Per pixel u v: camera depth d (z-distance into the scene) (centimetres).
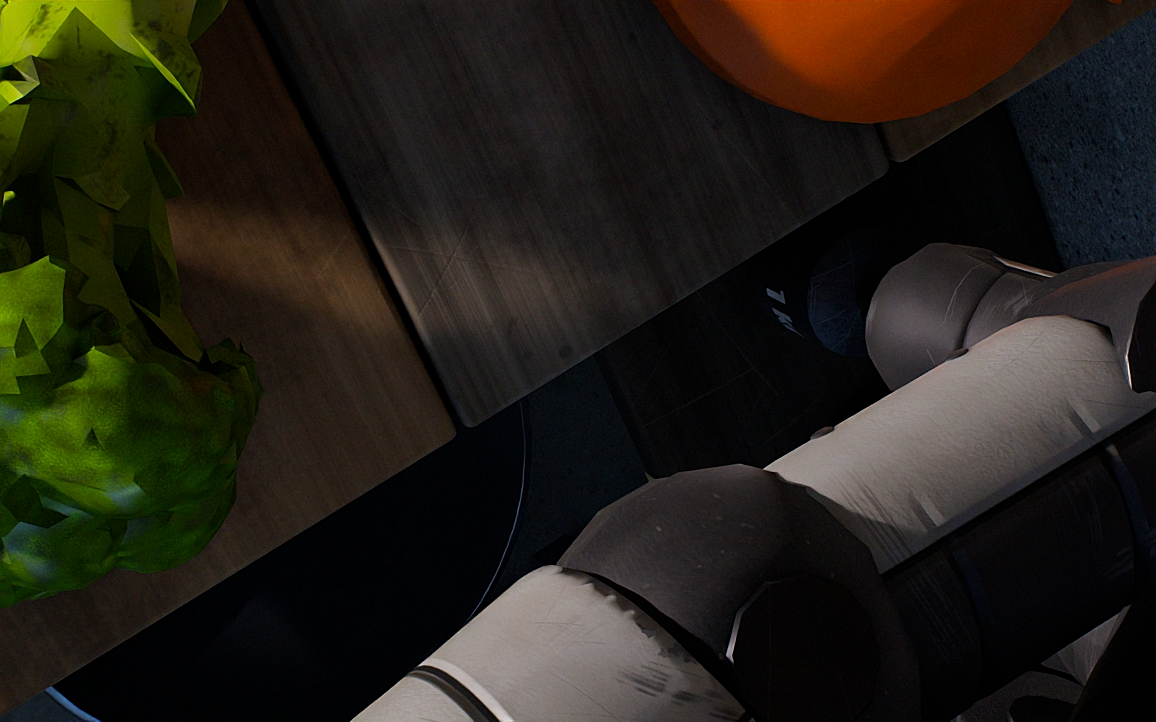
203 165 69.2
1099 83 99.2
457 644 20.3
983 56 73.5
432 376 74.8
